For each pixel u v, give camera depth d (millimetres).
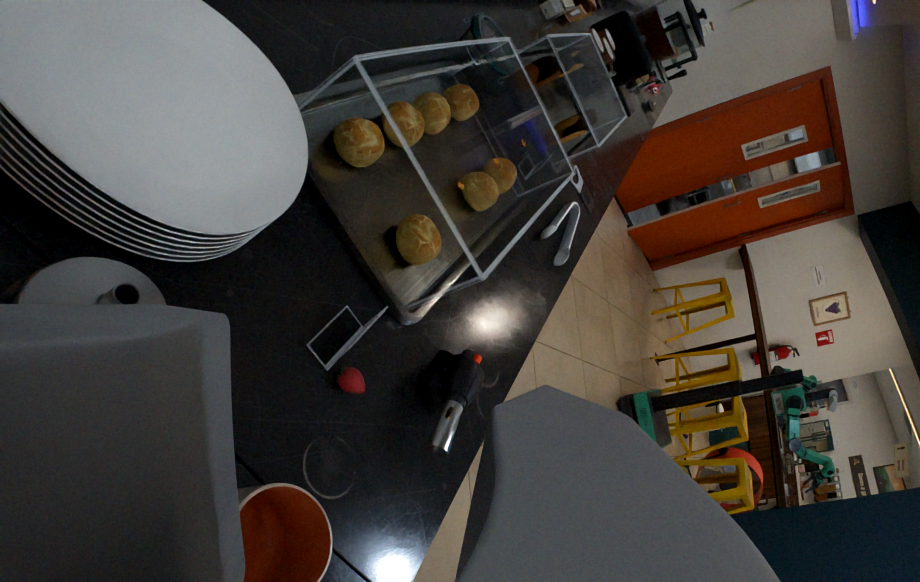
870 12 2767
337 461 431
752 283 4441
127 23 264
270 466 369
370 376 488
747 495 3369
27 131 214
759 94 3597
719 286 5275
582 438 54
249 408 362
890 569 2526
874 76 3306
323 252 459
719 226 4654
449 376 535
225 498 78
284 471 380
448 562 1754
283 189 349
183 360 56
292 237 427
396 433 504
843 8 2915
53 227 257
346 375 439
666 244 4933
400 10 634
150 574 54
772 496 7608
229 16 388
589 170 1246
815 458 2948
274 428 379
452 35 757
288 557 344
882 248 3933
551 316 2914
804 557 2835
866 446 8078
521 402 60
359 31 549
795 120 3759
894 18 2437
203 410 65
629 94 1844
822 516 2929
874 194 4112
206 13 302
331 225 473
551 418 58
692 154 4182
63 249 260
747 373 5898
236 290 368
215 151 306
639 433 65
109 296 183
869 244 4129
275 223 411
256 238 391
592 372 3279
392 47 605
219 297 353
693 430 3868
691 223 4599
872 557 2620
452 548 1791
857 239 4531
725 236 4820
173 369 53
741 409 3870
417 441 530
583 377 3138
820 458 2938
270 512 354
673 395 3444
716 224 4621
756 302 4277
